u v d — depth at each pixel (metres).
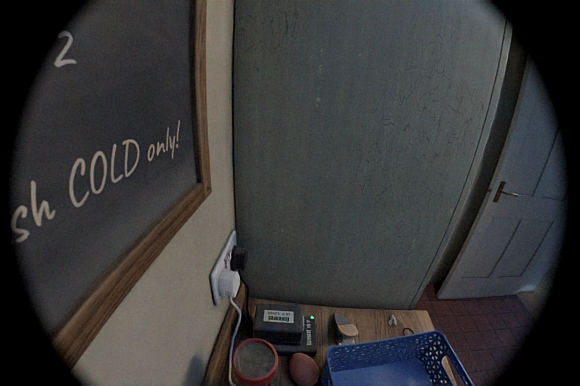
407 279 0.573
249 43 0.375
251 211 0.523
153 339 0.223
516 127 1.080
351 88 0.394
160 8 0.164
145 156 0.186
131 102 0.158
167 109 0.209
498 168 1.216
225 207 0.460
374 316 0.598
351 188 0.477
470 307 1.612
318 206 0.502
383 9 0.330
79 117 0.114
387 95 0.392
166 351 0.249
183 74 0.226
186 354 0.307
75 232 0.119
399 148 0.431
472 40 0.328
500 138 1.306
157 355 0.229
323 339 0.534
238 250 0.502
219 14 0.303
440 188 0.457
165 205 0.226
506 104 1.207
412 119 0.405
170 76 0.203
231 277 0.429
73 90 0.106
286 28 0.360
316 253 0.558
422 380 0.424
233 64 0.402
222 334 0.459
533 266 1.528
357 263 0.561
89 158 0.126
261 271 0.601
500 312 1.534
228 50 0.366
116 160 0.152
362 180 0.467
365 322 0.581
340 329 0.514
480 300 1.672
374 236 0.523
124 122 0.154
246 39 0.372
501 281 1.605
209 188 0.314
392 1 0.322
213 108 0.344
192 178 0.283
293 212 0.514
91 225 0.132
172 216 0.226
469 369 1.151
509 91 1.169
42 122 0.090
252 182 0.492
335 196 0.488
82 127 0.117
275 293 0.633
